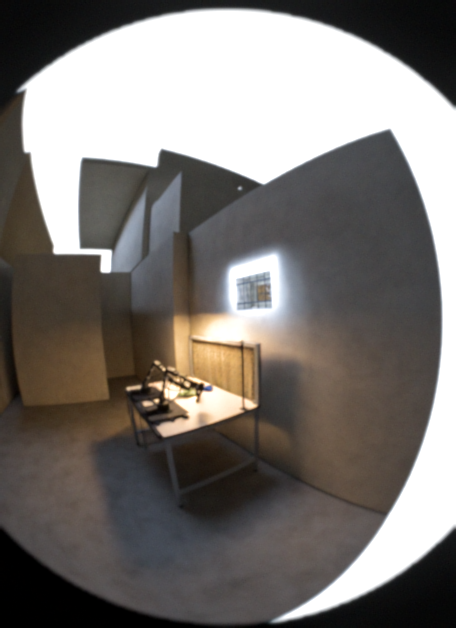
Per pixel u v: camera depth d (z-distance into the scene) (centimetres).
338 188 149.9
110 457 226.7
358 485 132.6
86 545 74.9
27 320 332.7
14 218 329.2
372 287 138.1
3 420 224.2
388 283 127.3
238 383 246.3
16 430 214.7
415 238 105.5
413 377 111.0
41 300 353.2
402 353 119.4
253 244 242.0
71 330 394.8
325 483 161.7
